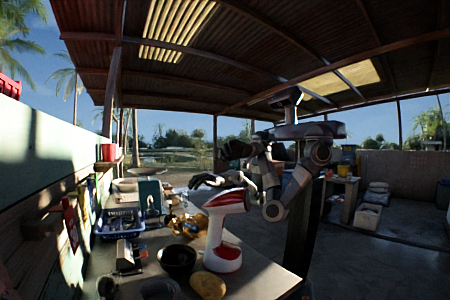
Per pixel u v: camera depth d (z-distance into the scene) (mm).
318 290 988
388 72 2044
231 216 2800
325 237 1852
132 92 3090
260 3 1224
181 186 4981
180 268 363
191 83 2865
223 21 1504
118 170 3753
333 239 1765
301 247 840
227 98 4033
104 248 466
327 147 579
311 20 1368
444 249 710
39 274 120
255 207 3244
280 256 1583
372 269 1025
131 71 2295
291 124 778
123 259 384
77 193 291
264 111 5040
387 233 1545
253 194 932
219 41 1869
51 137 248
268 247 1790
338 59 2028
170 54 2065
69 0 742
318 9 1176
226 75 2819
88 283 281
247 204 434
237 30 1654
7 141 107
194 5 1246
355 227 1952
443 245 770
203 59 2290
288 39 1634
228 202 426
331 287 982
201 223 739
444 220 1112
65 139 330
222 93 3724
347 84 2662
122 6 910
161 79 2585
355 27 1293
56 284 155
